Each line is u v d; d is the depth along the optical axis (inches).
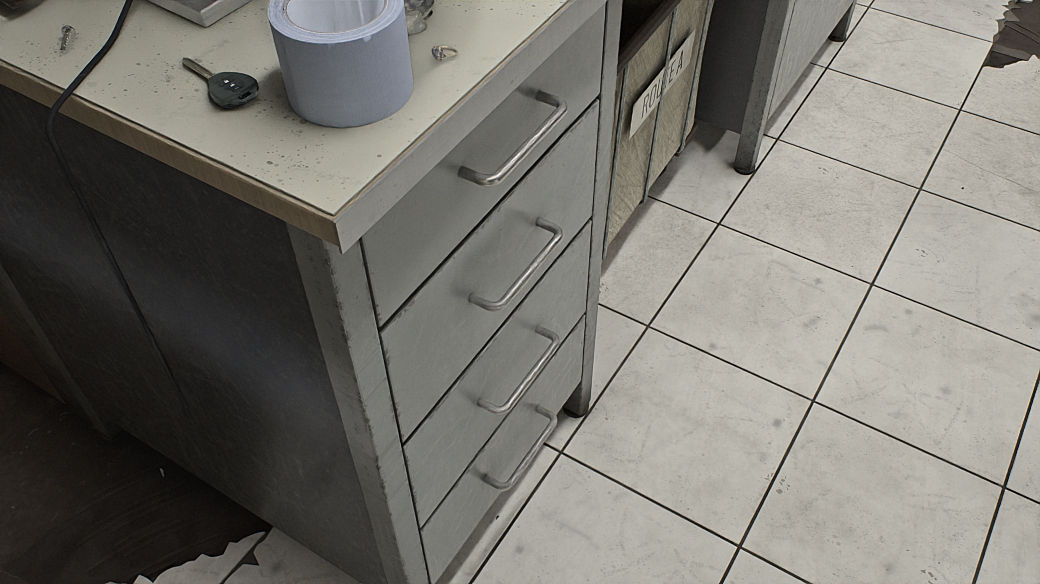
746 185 79.51
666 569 56.32
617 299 70.94
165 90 30.33
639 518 58.62
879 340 67.93
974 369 66.06
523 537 57.85
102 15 33.41
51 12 33.59
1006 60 91.53
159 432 54.40
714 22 72.07
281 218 27.83
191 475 61.41
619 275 72.60
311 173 27.47
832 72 90.19
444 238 35.13
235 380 41.02
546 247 41.16
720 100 76.62
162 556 57.58
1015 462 60.96
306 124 29.04
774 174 80.31
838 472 60.65
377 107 28.71
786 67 75.53
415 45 31.87
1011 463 60.99
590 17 38.52
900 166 80.81
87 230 38.83
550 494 59.84
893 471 60.65
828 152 82.19
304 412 38.90
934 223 76.01
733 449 61.91
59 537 58.54
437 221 34.09
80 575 56.82
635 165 64.52
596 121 43.85
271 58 31.47
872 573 55.99
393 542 43.71
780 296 70.92
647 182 67.64
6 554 57.86
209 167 28.21
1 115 35.72
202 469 54.57
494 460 51.09
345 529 46.72
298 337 34.09
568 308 51.59
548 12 33.15
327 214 26.45
